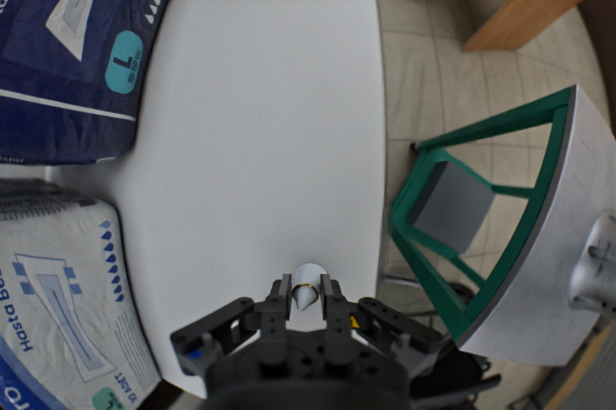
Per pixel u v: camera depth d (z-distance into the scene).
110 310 0.160
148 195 0.212
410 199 0.789
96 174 0.232
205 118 0.203
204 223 0.200
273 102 0.193
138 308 0.217
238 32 0.202
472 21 0.959
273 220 0.190
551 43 0.852
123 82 0.175
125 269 0.211
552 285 0.143
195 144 0.204
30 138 0.078
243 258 0.193
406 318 0.094
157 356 0.213
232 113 0.199
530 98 0.897
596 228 0.124
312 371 0.062
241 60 0.200
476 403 0.804
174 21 0.217
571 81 0.823
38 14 0.053
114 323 0.158
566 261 0.141
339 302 0.117
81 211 0.159
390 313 0.101
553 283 0.143
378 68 0.181
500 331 0.152
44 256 0.093
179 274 0.204
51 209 0.123
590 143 0.139
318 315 0.182
